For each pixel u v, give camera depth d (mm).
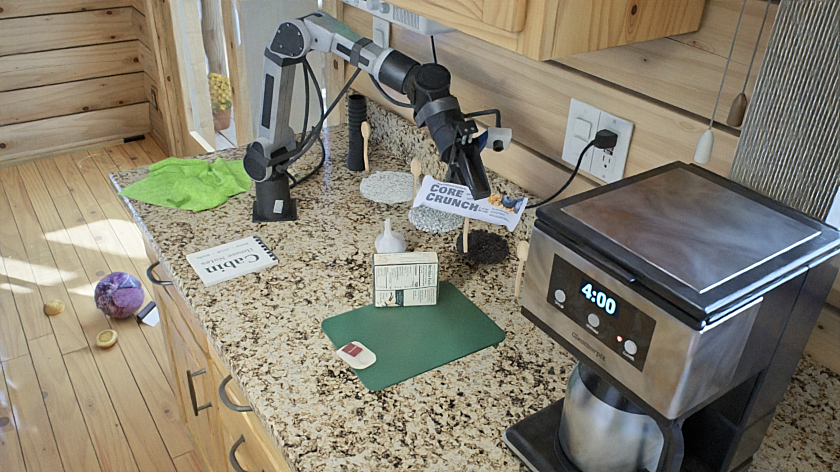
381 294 1122
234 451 1227
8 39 3400
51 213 3172
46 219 3124
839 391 879
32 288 2670
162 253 1265
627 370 652
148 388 2226
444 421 931
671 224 678
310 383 985
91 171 3557
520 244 1103
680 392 606
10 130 3597
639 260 622
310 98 1839
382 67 1081
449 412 945
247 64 2018
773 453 902
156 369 2303
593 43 819
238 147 1681
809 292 683
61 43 3551
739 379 682
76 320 2511
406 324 1103
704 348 589
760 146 777
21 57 3480
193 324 1364
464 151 989
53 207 3221
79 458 1976
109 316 2537
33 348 2373
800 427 943
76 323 2497
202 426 1634
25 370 2279
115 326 2489
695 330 573
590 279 660
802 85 720
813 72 710
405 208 1443
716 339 596
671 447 686
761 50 871
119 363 2323
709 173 792
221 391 1130
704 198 729
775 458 895
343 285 1196
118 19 3649
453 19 890
